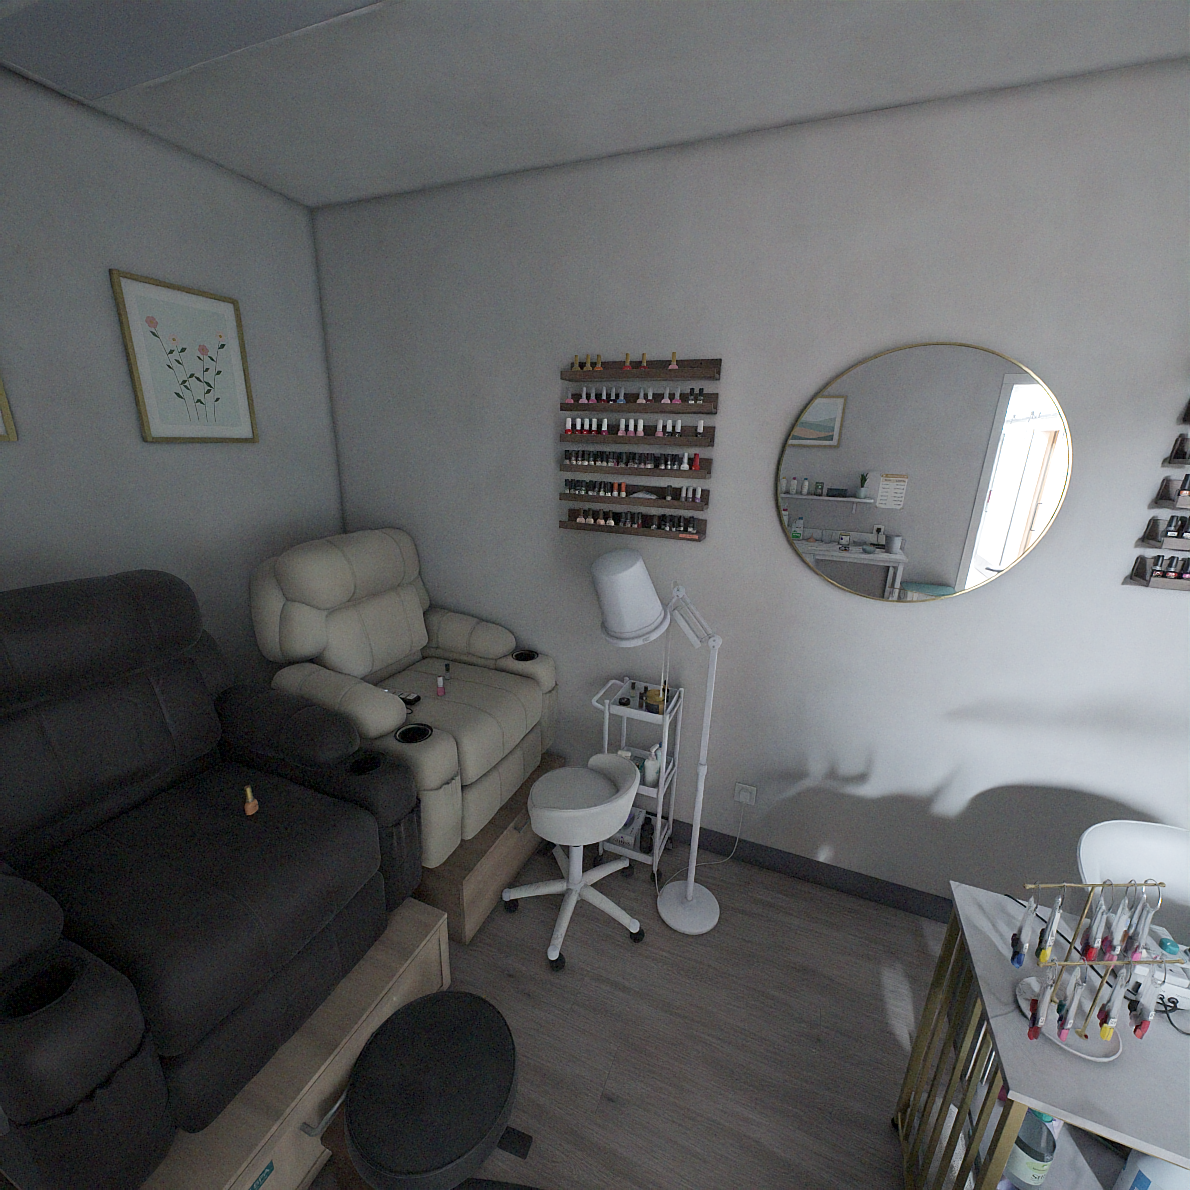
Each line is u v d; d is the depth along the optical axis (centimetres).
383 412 247.5
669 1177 133.7
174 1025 97.7
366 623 203.0
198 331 199.3
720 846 237.5
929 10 118.5
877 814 207.3
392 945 158.6
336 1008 140.8
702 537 198.8
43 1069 81.4
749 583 203.2
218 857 120.9
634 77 143.3
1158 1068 88.0
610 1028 167.1
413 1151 97.3
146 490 192.0
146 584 138.2
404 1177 94.3
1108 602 163.0
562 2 119.4
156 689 139.6
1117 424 151.8
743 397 187.3
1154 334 144.3
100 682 130.8
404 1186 94.7
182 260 192.5
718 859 236.3
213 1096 106.8
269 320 224.6
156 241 184.5
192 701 147.2
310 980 124.8
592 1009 172.5
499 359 218.7
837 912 211.3
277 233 222.7
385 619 210.9
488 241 207.8
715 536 203.6
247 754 160.0
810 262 169.7
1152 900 142.5
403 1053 112.1
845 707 201.4
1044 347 153.5
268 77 147.9
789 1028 168.7
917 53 131.4
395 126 169.7
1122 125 136.8
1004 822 190.4
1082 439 155.5
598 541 222.7
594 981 181.5
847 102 151.0
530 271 204.5
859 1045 164.5
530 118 163.2
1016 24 121.6
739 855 235.0
